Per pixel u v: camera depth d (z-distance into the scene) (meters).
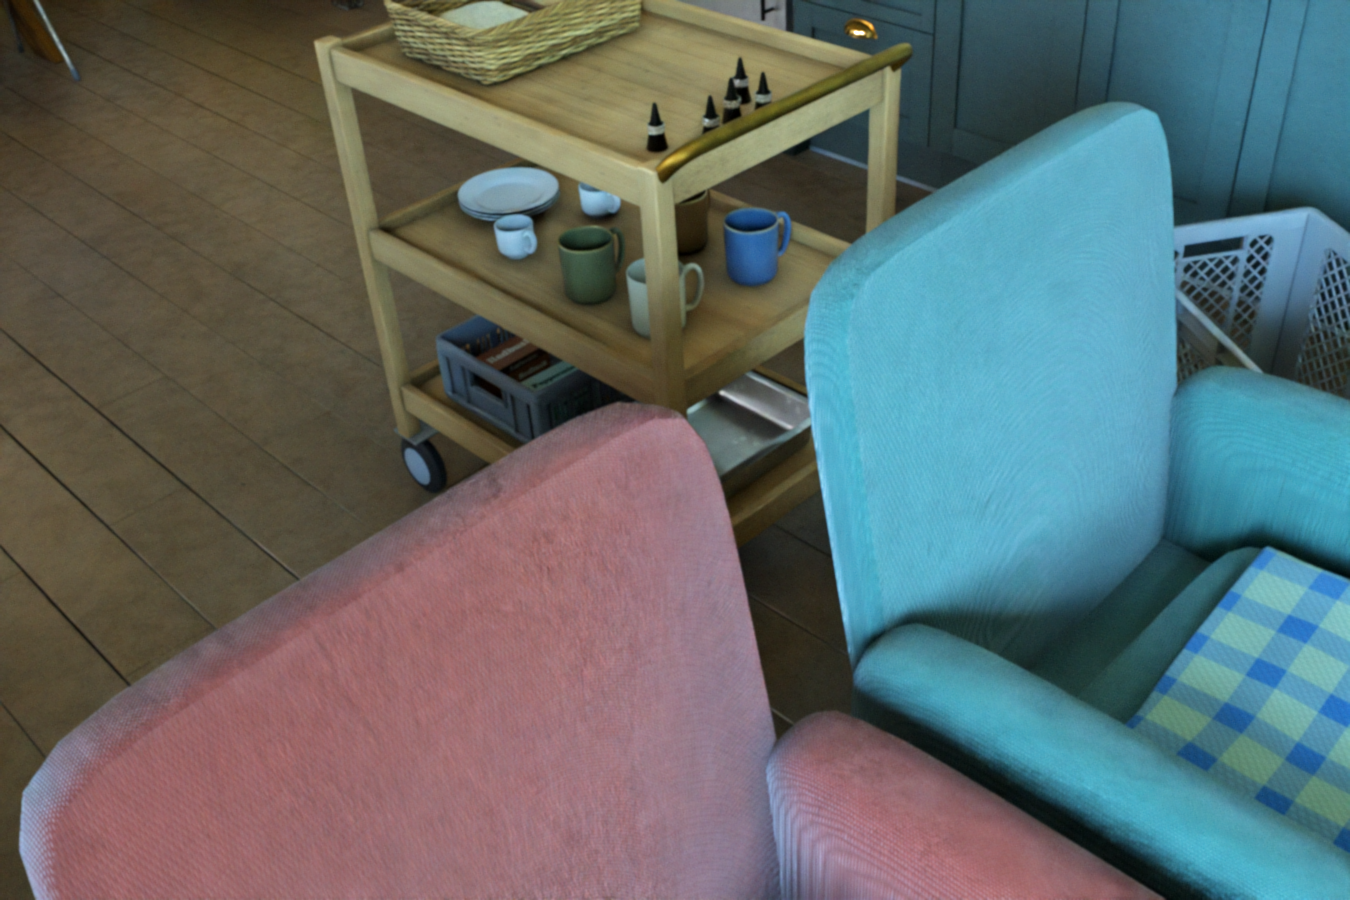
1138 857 1.231
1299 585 1.625
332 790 0.968
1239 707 1.480
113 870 0.885
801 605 2.310
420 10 2.092
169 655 2.293
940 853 1.207
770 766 1.349
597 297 2.050
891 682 1.401
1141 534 1.821
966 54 3.177
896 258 1.342
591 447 1.103
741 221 2.095
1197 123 2.839
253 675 0.927
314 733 0.957
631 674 1.150
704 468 1.202
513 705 1.063
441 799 1.029
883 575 1.449
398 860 1.013
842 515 1.425
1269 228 2.505
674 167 1.621
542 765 1.093
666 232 1.693
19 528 2.592
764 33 2.031
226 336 3.123
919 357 1.379
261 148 3.971
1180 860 1.202
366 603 0.979
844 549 1.450
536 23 1.956
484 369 2.276
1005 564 1.557
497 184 2.371
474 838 1.058
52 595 2.431
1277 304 2.615
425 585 1.010
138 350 3.095
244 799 0.928
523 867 1.100
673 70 1.977
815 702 2.133
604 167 1.712
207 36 4.790
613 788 1.158
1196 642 1.566
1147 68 2.863
